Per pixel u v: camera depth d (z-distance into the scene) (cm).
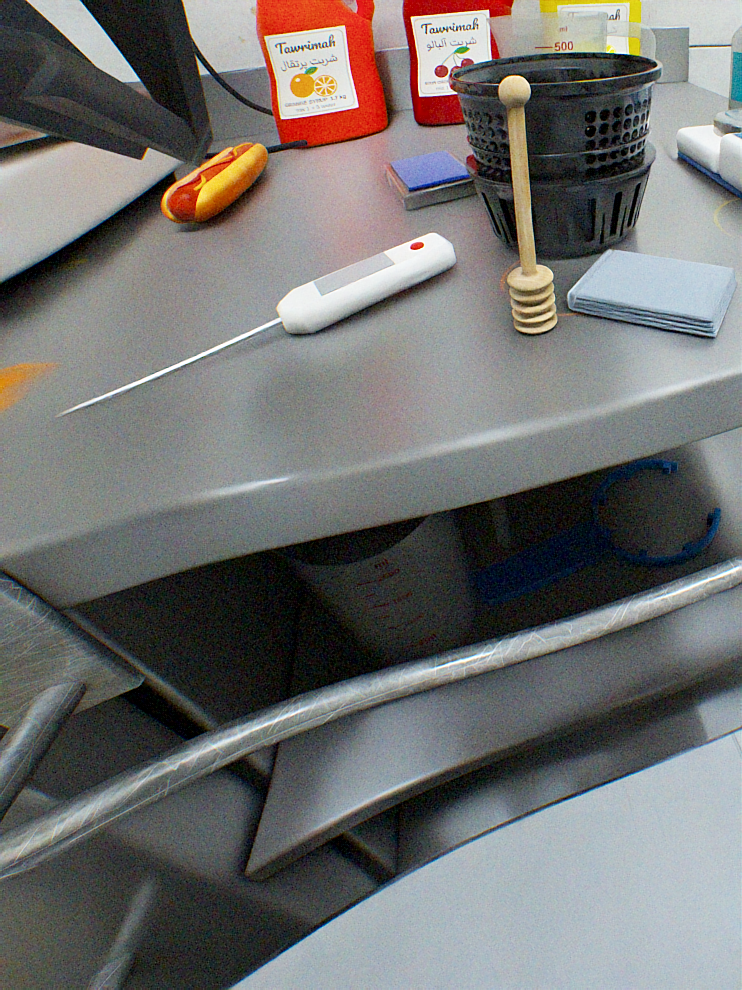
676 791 17.4
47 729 15.6
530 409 20.7
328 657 41.3
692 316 24.5
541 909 14.8
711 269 28.1
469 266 30.6
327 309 24.2
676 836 16.2
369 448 18.5
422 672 17.1
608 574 51.1
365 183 43.0
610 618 19.5
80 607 23.5
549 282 24.2
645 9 74.2
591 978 13.8
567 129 26.9
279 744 35.7
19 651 15.2
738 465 63.9
